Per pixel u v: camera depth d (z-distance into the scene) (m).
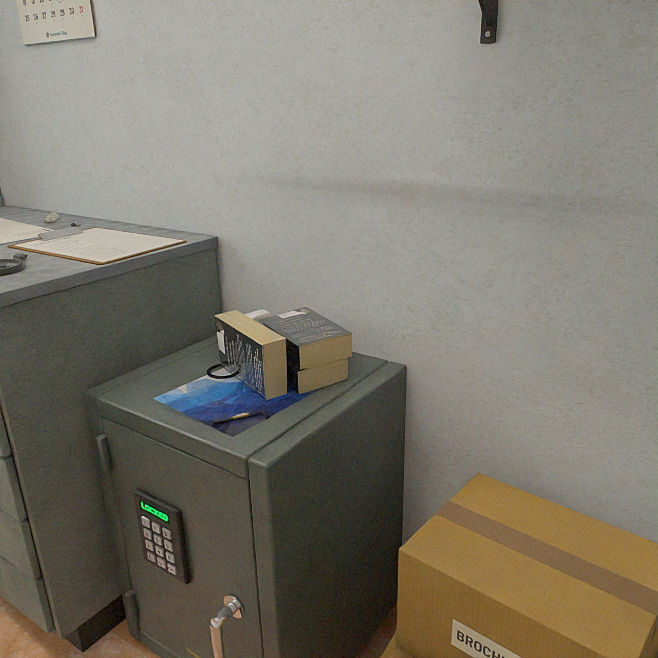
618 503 1.027
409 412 1.223
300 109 1.148
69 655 1.305
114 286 1.184
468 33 0.931
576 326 0.975
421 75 0.994
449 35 0.948
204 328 1.408
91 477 1.227
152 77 1.345
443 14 0.944
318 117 1.131
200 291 1.375
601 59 0.840
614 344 0.950
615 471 1.013
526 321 1.021
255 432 0.953
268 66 1.160
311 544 1.010
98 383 1.197
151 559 1.119
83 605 1.273
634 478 0.998
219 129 1.280
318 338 1.065
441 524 0.982
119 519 1.179
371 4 1.005
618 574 0.873
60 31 1.463
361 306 1.209
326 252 1.218
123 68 1.389
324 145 1.143
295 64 1.124
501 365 1.073
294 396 1.064
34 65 1.575
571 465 1.055
